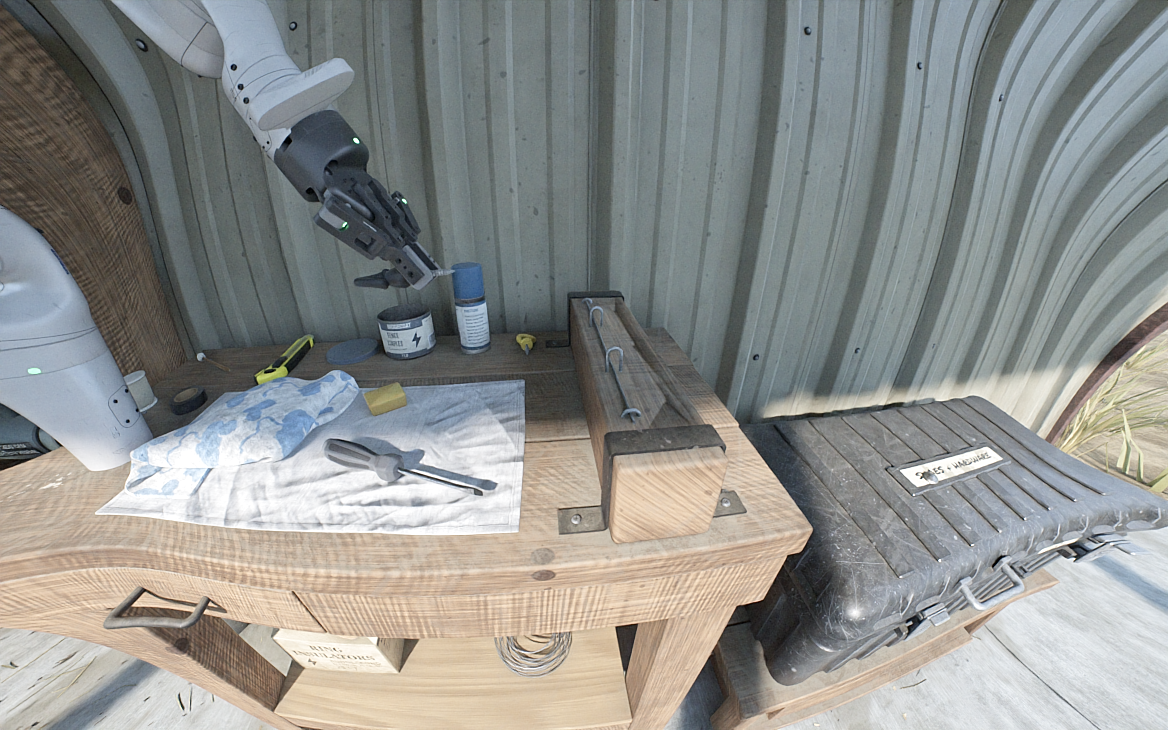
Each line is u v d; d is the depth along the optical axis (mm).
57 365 278
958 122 638
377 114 550
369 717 574
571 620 341
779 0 509
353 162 301
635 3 502
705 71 580
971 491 519
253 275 638
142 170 482
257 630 854
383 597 296
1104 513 455
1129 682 701
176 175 525
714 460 278
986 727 620
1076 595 852
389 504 341
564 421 470
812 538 489
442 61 510
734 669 586
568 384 551
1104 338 1070
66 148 401
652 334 721
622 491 277
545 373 581
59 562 245
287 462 382
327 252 646
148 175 488
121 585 275
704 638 445
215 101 484
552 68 554
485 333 636
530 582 298
